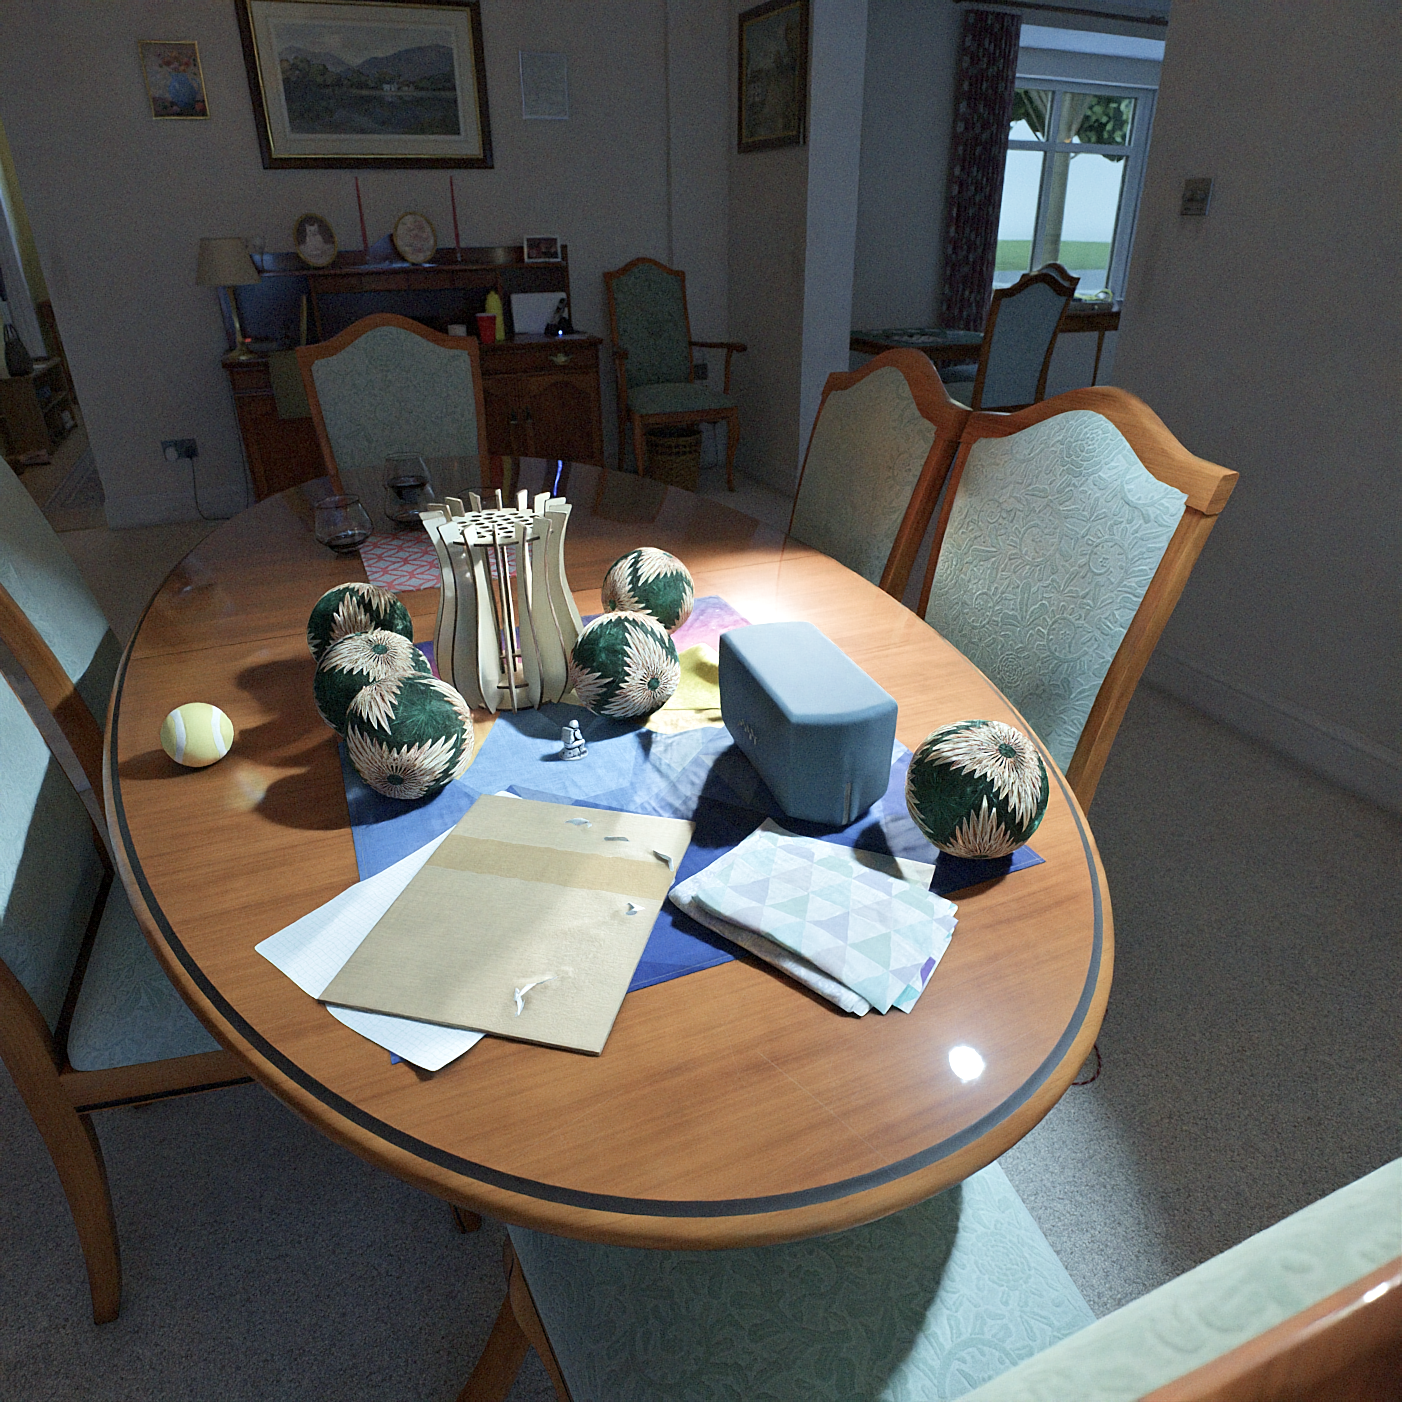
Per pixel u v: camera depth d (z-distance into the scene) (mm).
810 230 4130
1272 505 2356
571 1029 650
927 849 839
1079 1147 1413
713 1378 671
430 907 764
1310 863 2034
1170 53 2357
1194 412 2514
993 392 4419
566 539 1651
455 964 705
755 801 909
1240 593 2491
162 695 1118
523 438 4422
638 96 4426
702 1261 746
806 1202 541
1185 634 2683
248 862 825
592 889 784
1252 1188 1345
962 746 775
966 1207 791
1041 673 1277
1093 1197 1338
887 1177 555
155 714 1074
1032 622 1289
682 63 4391
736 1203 539
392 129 4077
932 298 5508
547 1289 773
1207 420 2482
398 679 874
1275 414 2300
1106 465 1206
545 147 4363
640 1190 545
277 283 4119
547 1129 582
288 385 3901
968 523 1398
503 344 4187
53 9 3463
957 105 5003
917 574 3684
